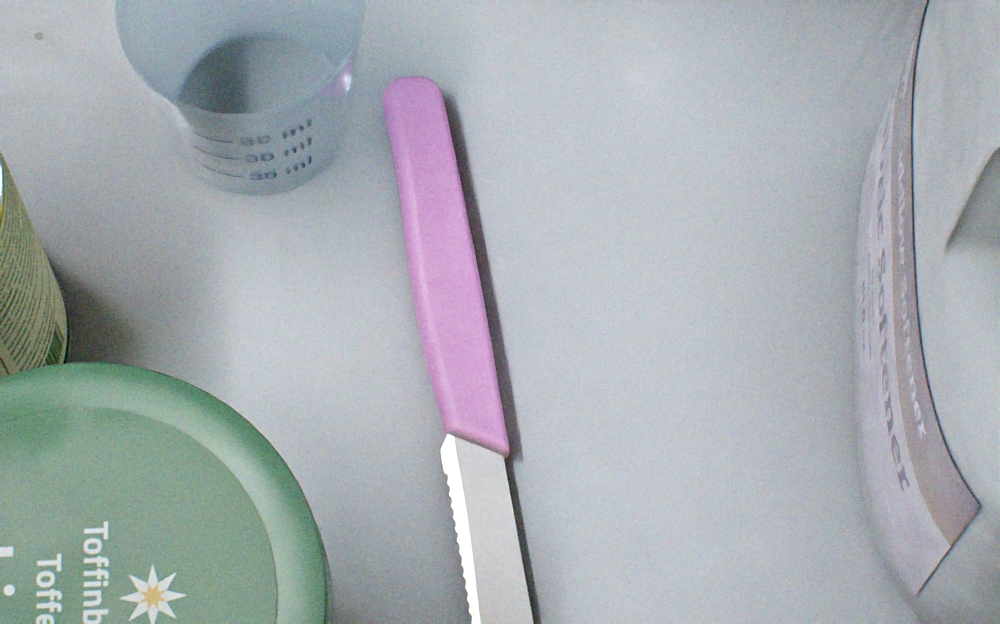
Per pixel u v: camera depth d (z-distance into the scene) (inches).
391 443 24.29
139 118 25.53
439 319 24.32
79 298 24.82
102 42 25.84
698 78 25.70
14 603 18.92
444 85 25.67
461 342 24.24
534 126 25.51
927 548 21.91
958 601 22.18
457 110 25.57
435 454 24.25
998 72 17.94
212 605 18.91
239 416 19.46
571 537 23.95
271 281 24.89
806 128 25.50
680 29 25.91
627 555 23.89
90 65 25.74
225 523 19.14
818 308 24.80
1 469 19.30
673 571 23.84
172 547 19.08
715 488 24.13
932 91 20.34
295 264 24.96
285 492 19.22
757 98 25.62
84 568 19.02
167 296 24.83
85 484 19.25
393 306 24.80
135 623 18.86
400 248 25.02
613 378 24.53
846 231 25.10
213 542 19.09
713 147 25.43
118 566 19.02
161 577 18.99
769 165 25.35
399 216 25.14
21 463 19.31
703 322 24.74
